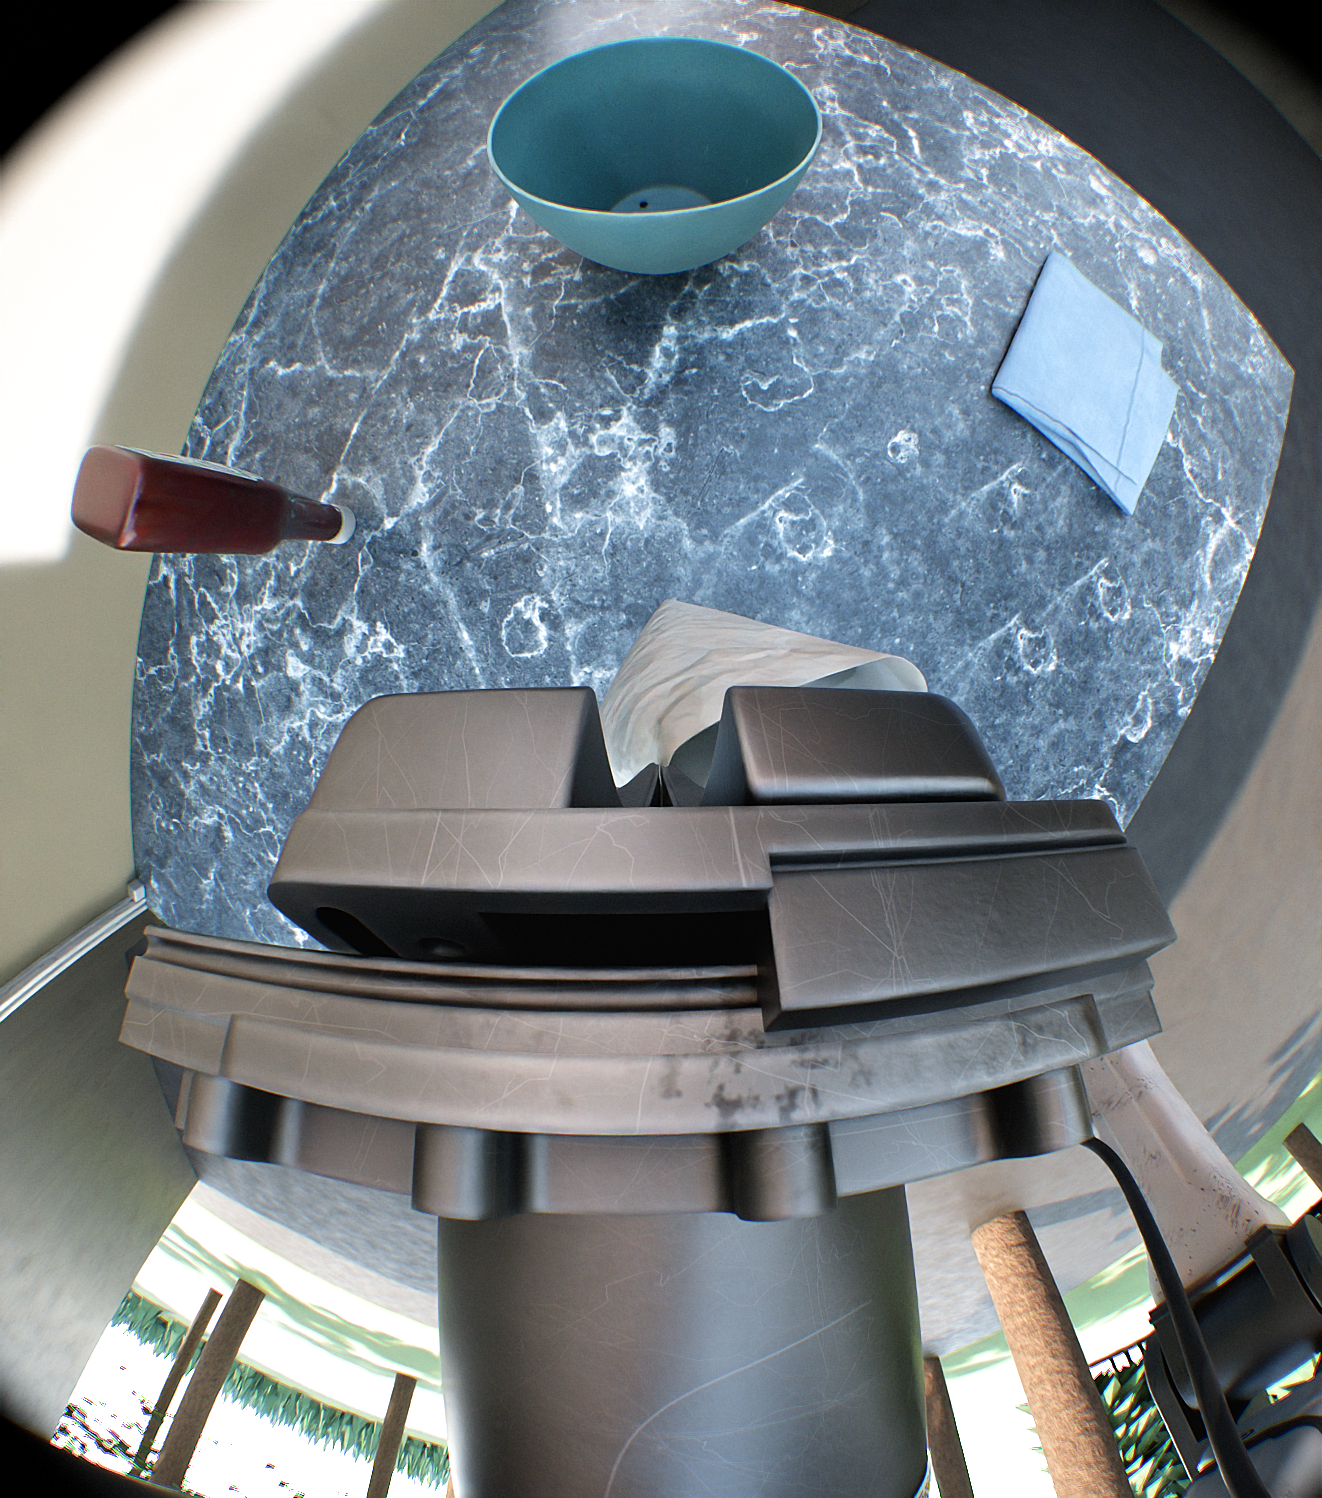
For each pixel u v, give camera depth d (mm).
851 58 157
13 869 212
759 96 139
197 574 308
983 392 282
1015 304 253
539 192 186
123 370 159
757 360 280
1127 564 318
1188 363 249
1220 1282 96
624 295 261
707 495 312
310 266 224
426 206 218
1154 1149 164
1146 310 237
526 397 285
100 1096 1305
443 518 311
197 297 177
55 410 121
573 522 316
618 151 189
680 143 188
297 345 251
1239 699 1195
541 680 350
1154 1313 99
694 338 274
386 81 129
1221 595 320
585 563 325
